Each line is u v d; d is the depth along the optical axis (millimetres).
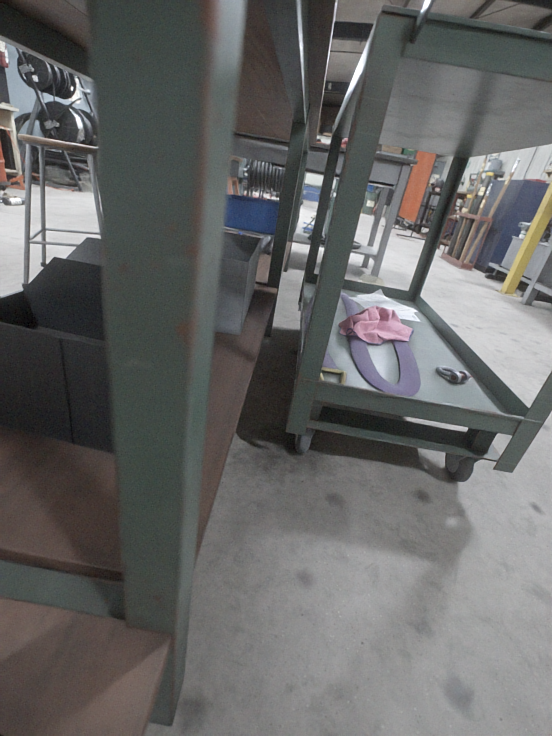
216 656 481
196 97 136
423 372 901
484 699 485
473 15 6799
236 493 731
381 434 790
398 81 564
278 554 626
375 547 669
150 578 281
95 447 496
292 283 2277
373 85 477
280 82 920
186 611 353
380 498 780
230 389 693
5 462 455
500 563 681
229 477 766
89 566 361
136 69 133
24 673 279
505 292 3087
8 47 4635
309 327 642
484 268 4002
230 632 508
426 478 860
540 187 3555
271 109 1309
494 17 6793
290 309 1818
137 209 156
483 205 3877
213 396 662
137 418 209
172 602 294
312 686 469
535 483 907
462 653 532
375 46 459
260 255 1871
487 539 726
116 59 133
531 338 2041
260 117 1535
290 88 718
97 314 751
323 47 639
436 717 460
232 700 443
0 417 502
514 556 700
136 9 125
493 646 548
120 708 271
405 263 3724
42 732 250
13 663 284
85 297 738
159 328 181
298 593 571
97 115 141
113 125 142
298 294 2078
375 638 531
